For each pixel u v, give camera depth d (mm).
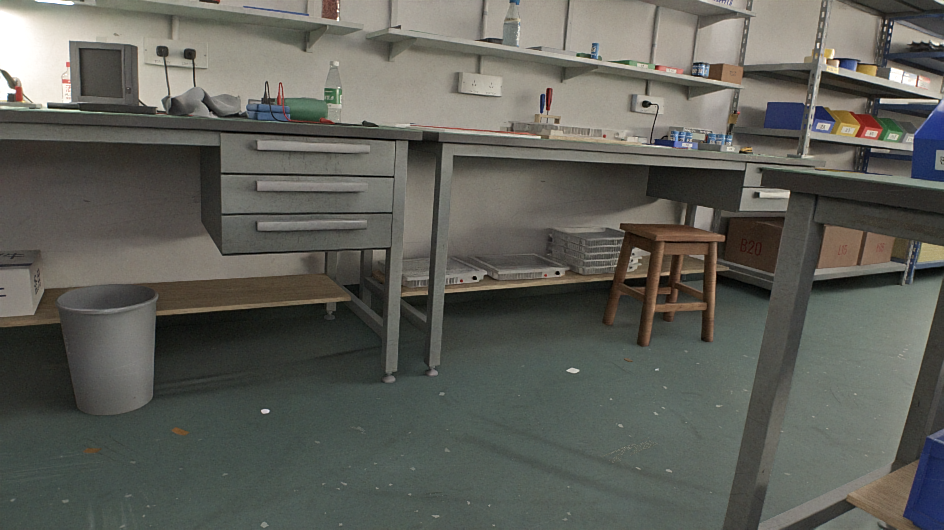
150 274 2135
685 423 1758
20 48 1793
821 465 1562
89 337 1475
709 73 3023
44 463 1312
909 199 688
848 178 749
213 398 1693
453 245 2724
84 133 1345
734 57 3329
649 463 1526
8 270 1646
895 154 4003
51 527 1113
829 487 1458
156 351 1981
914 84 3571
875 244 3780
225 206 1530
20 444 1374
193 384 1768
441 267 1886
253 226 1576
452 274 2358
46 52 1829
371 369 1982
